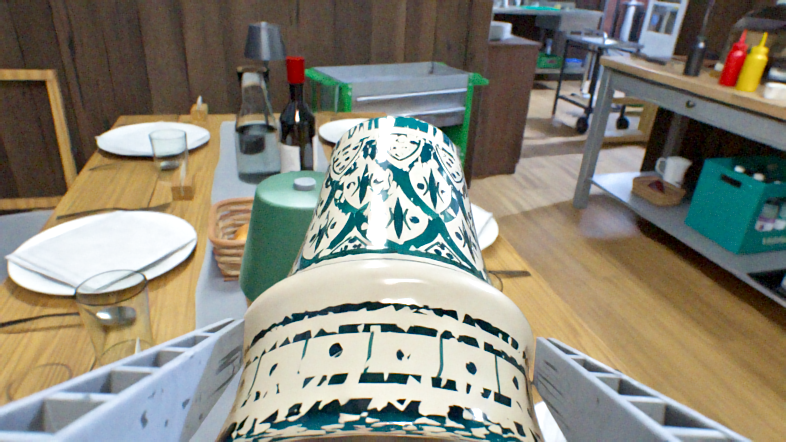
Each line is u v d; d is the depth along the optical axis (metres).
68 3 2.211
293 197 0.367
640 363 1.839
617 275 2.374
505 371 0.109
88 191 1.091
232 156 1.327
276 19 2.464
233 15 2.407
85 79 2.354
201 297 0.778
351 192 0.145
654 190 2.606
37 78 2.255
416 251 0.123
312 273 0.113
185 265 0.857
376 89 2.218
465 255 0.132
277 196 0.368
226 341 0.104
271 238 0.363
